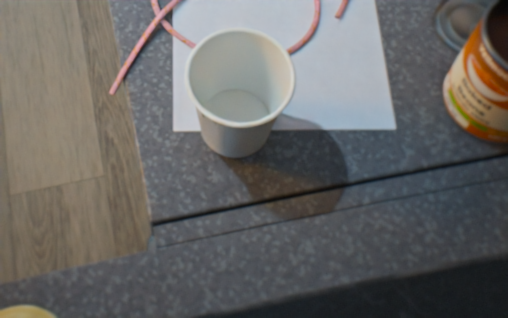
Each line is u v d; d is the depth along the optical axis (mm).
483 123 623
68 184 1570
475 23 698
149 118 658
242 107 653
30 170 1586
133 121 657
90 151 1605
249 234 607
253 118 648
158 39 697
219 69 633
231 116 649
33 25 1761
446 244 603
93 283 590
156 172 633
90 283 590
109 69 1701
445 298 307
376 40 693
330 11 709
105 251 1501
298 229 609
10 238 1517
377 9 711
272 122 589
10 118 1645
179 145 645
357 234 607
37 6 1787
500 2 595
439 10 708
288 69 584
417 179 629
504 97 583
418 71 678
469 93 613
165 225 611
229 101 656
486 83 587
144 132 651
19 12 1780
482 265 314
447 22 701
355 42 692
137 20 708
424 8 711
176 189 626
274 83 620
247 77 644
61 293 587
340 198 621
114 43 1735
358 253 599
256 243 604
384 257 598
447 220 612
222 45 608
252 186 627
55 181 1573
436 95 666
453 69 641
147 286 589
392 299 307
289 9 711
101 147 1609
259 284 588
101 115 1646
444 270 313
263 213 615
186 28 702
